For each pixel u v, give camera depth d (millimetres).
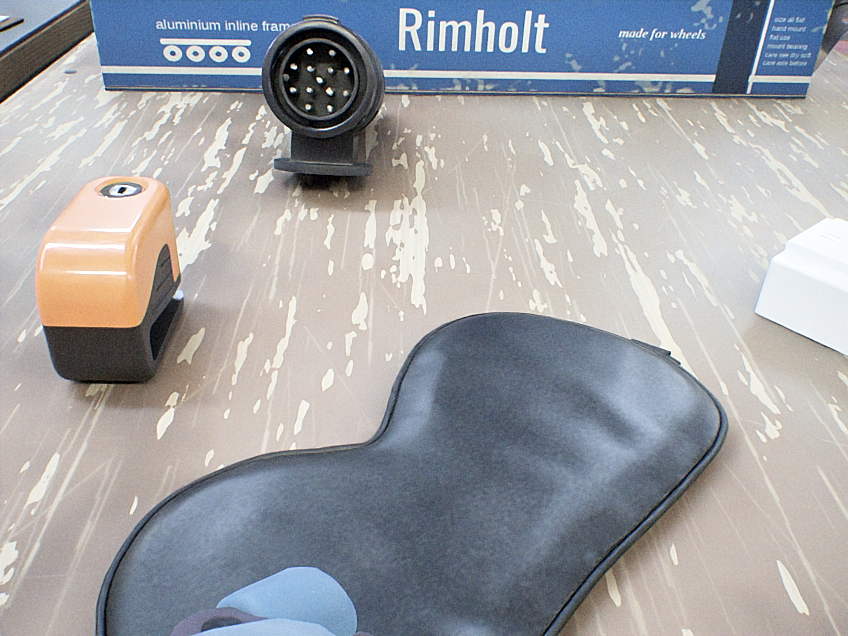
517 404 261
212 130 492
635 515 229
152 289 277
